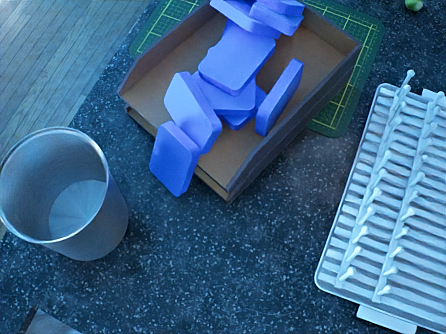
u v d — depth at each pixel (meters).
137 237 0.817
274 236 0.813
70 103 1.950
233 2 0.812
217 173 0.777
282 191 0.839
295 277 0.788
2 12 2.135
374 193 0.713
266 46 0.772
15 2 2.152
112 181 0.706
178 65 0.847
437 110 0.783
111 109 0.901
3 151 1.885
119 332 0.763
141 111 0.818
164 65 0.848
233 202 0.834
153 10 0.979
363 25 0.953
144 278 0.793
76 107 1.942
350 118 0.881
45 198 0.806
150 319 0.770
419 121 0.845
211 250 0.807
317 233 0.812
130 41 0.954
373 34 0.945
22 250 0.813
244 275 0.792
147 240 0.815
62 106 1.946
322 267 0.783
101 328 0.766
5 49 2.058
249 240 0.811
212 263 0.800
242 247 0.808
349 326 0.758
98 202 0.837
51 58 2.031
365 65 0.919
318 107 0.854
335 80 0.815
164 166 0.811
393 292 0.744
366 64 0.920
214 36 0.867
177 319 0.769
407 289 0.767
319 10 0.967
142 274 0.796
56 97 1.962
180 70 0.844
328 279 0.754
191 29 0.855
